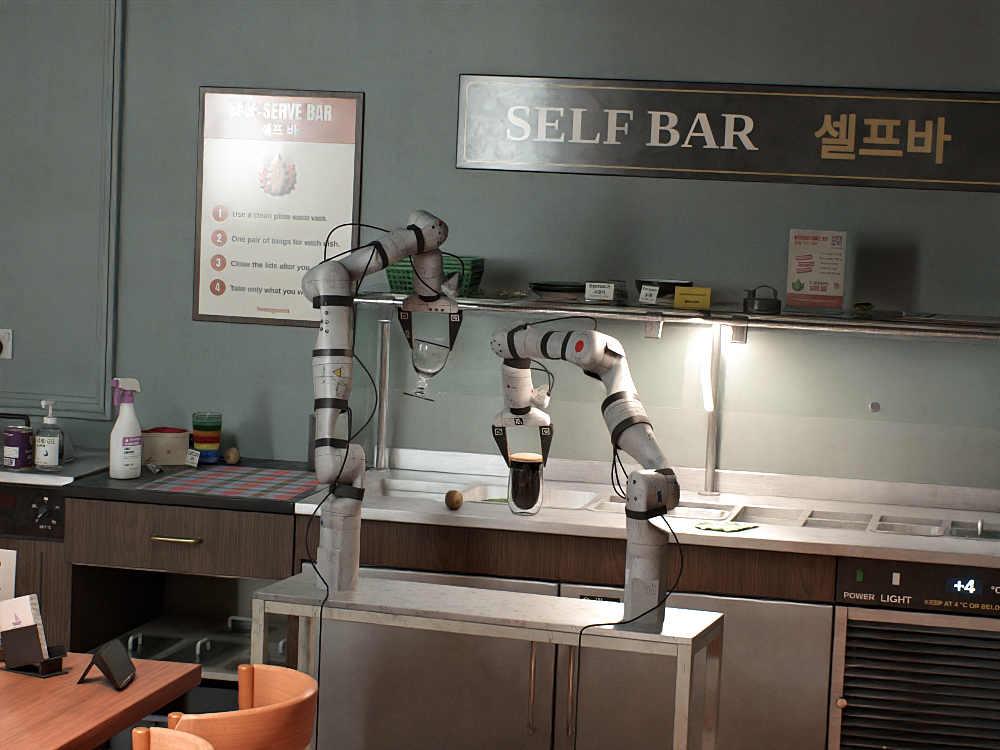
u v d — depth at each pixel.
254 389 6.817
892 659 5.749
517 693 5.950
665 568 5.278
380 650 6.018
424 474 6.639
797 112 6.398
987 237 6.338
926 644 5.826
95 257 6.890
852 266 6.422
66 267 6.912
